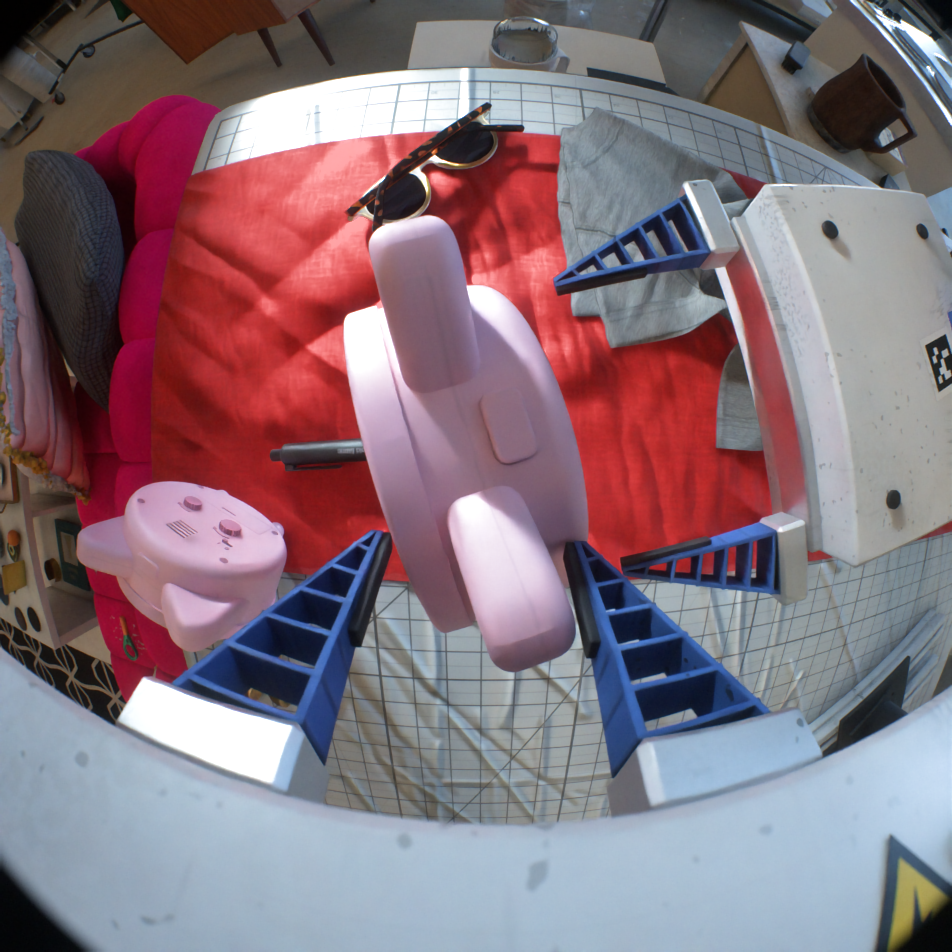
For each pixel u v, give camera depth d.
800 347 0.100
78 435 0.705
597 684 0.067
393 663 0.277
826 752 0.297
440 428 0.087
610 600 0.083
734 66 0.467
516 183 0.250
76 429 0.696
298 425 0.260
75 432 0.688
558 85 0.243
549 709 0.284
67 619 0.954
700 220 0.110
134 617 0.839
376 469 0.083
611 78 0.514
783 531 0.111
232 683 0.055
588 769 0.292
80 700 1.252
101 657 1.228
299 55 1.037
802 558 0.110
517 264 0.256
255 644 0.061
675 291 0.255
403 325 0.078
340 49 1.045
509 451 0.087
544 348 0.261
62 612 0.984
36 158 0.342
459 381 0.088
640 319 0.257
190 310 0.249
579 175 0.246
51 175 0.374
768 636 0.287
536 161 0.249
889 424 0.083
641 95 0.244
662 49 1.076
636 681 0.285
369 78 0.237
